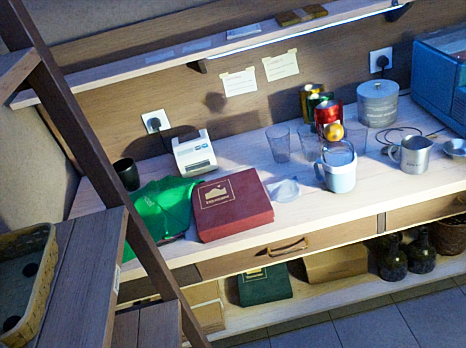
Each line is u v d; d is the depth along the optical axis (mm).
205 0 1215
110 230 679
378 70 1425
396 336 1557
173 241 1094
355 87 1465
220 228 1035
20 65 483
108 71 1189
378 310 1663
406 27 1351
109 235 669
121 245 655
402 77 1470
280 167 1272
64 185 1396
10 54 525
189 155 1286
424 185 1056
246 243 1053
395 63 1430
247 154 1380
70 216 1316
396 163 1157
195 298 1590
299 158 1289
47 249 593
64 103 595
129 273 1052
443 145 1116
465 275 1703
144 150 1487
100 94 1324
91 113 1361
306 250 1163
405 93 1477
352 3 1192
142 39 1235
